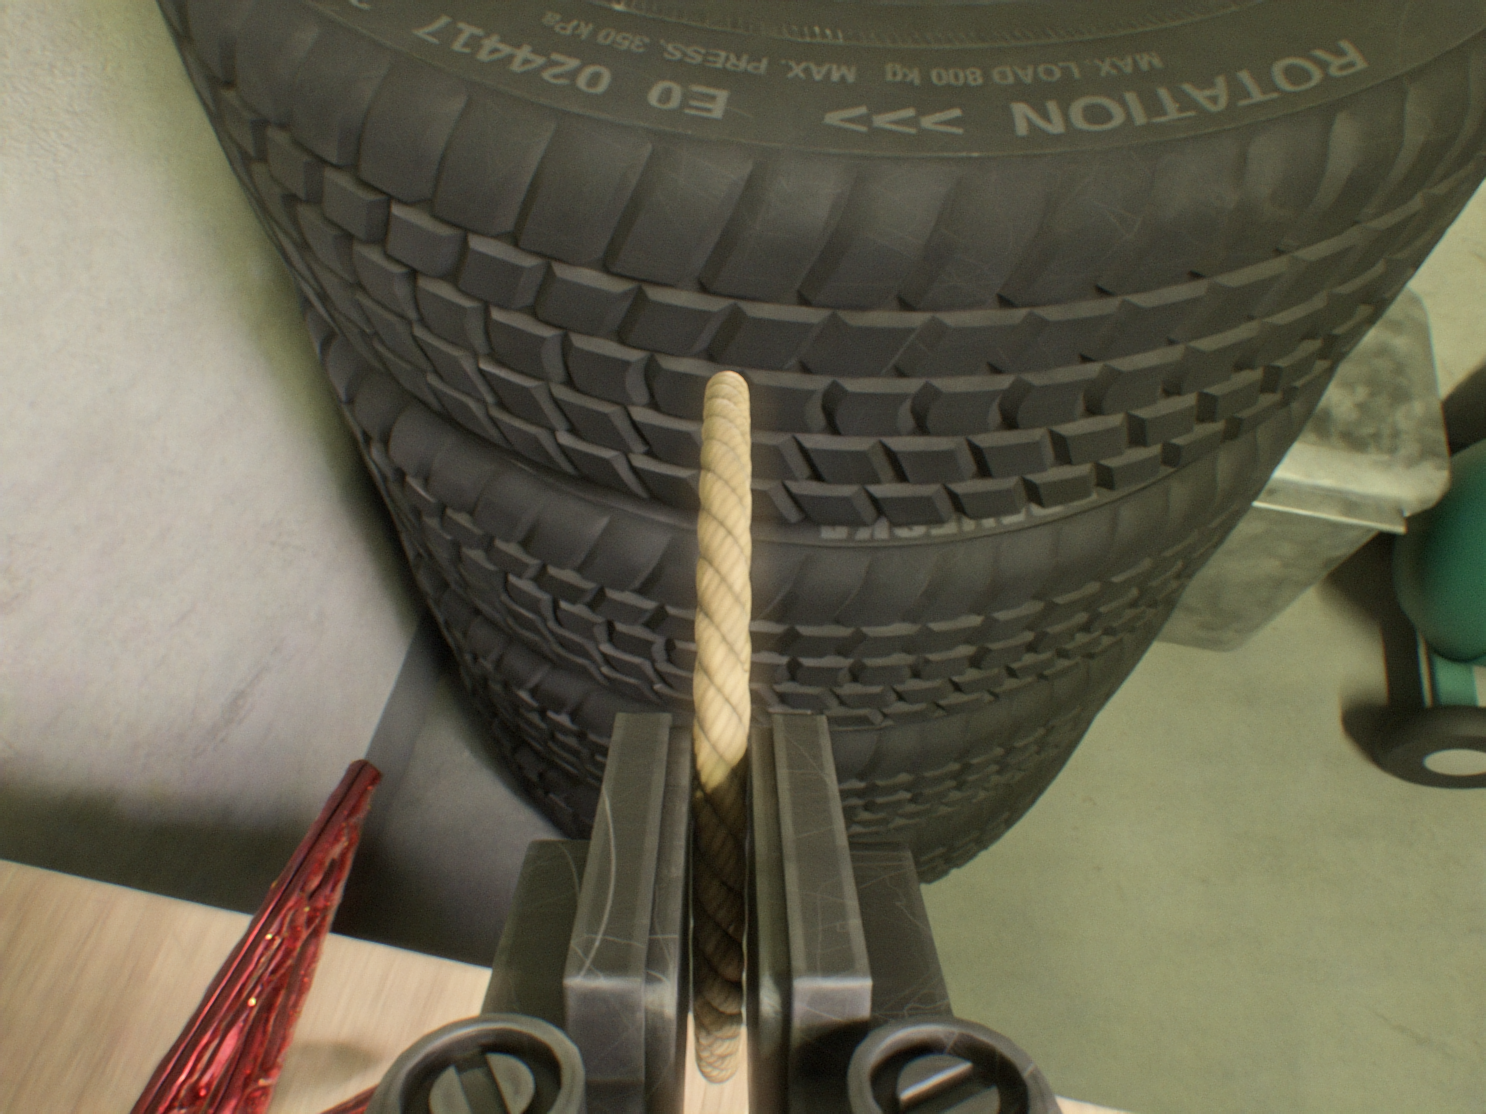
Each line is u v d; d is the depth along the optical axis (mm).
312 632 959
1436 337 1228
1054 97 365
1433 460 1008
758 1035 77
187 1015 287
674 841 89
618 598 597
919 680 652
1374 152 381
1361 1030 1118
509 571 630
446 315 449
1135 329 406
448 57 375
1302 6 392
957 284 375
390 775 1200
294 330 840
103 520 667
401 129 381
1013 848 1207
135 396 675
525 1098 67
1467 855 1212
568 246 386
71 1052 282
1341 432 1016
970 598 569
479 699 1028
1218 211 371
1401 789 1250
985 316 393
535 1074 70
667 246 373
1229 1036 1113
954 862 1065
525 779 1074
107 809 723
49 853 675
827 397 428
